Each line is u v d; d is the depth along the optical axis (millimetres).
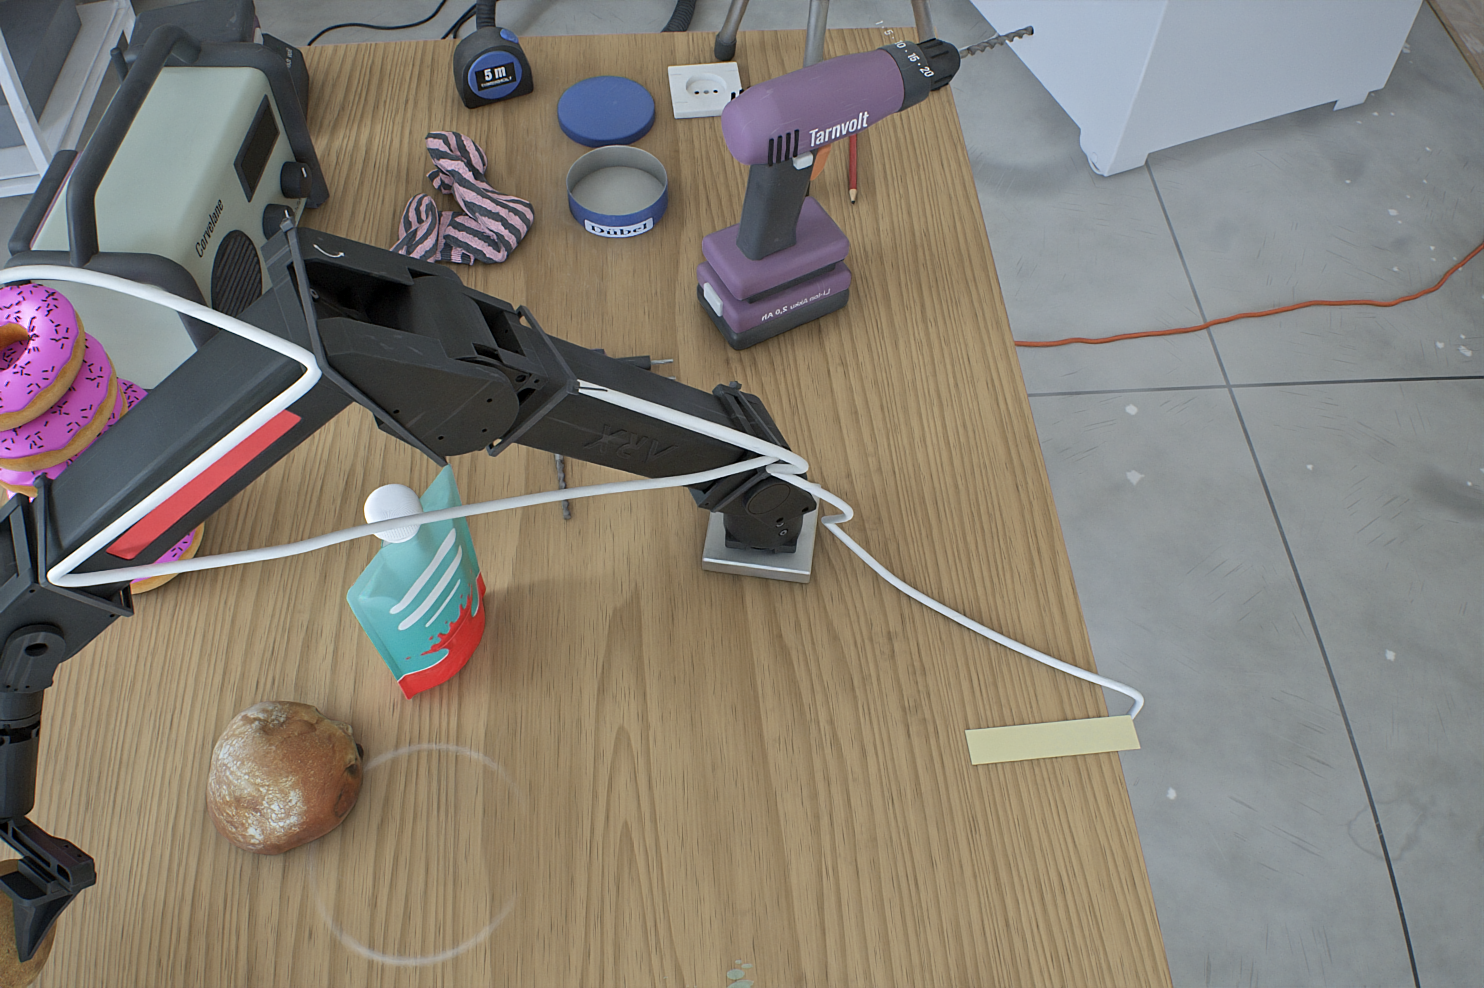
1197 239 2193
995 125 2346
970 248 1114
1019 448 991
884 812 821
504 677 867
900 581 911
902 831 814
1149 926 784
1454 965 1487
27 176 2213
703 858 800
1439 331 2093
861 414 1006
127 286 515
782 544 902
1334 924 1525
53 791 805
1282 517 1868
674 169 1160
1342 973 1488
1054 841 814
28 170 2009
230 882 780
